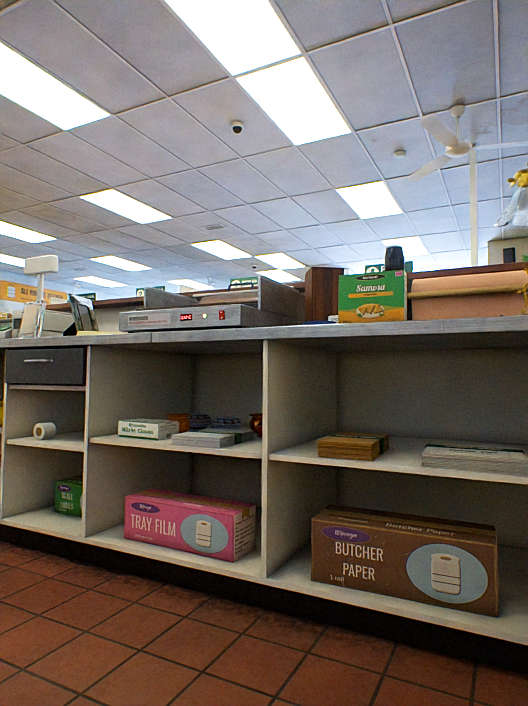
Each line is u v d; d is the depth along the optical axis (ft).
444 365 6.328
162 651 4.217
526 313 4.049
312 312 6.148
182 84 12.405
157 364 7.306
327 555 4.722
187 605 5.068
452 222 23.170
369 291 4.711
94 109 13.559
